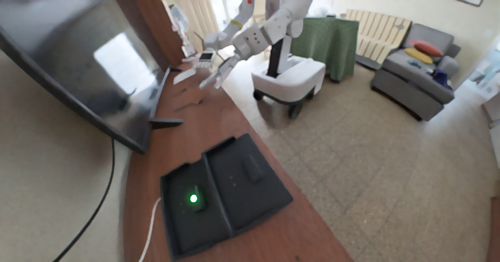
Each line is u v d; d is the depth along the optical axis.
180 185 0.205
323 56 0.992
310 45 1.057
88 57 0.103
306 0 0.303
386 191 0.493
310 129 0.900
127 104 0.204
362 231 0.413
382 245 0.328
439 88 0.420
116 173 0.238
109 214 0.156
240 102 1.256
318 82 0.910
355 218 0.467
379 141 0.706
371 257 0.313
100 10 0.120
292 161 0.766
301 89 0.731
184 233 0.147
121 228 0.165
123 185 0.243
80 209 0.097
